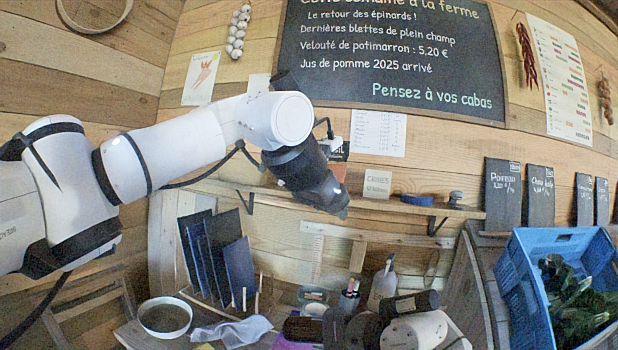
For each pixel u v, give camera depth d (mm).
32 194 81
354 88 795
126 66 839
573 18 374
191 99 1023
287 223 887
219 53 978
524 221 596
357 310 692
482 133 665
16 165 72
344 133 820
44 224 88
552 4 434
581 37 375
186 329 448
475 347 338
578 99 457
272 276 735
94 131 737
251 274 743
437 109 708
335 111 828
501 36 603
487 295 414
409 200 633
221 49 978
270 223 908
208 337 469
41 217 86
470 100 666
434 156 726
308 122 265
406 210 598
